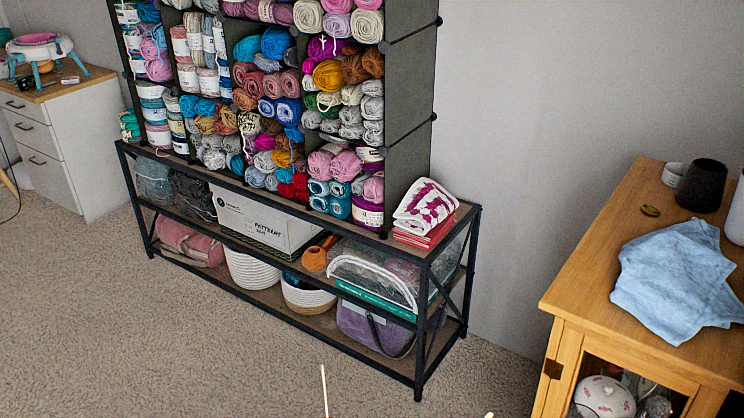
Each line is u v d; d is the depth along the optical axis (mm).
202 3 1762
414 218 1667
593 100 1566
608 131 1582
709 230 1004
